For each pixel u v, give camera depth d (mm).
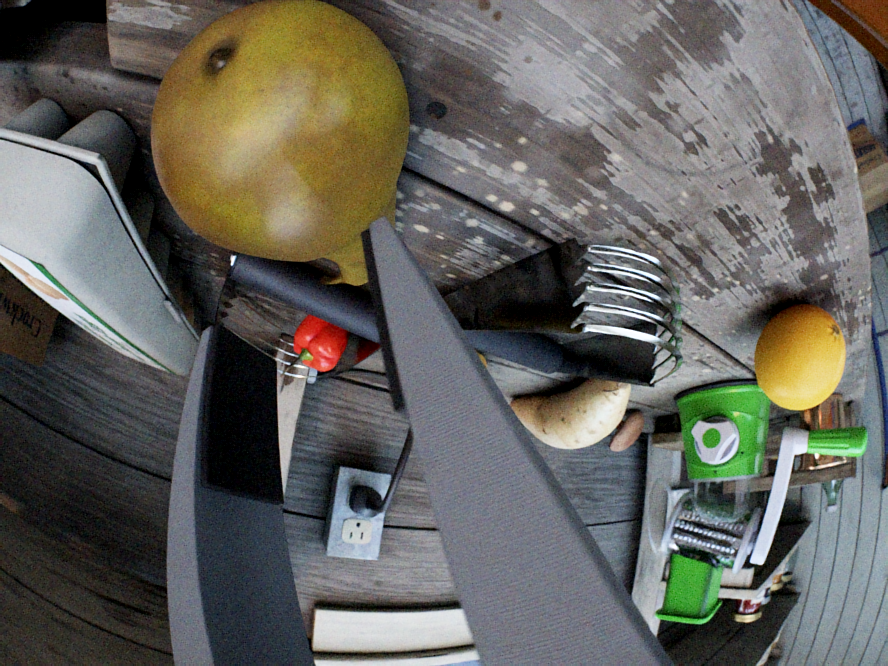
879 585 308
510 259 171
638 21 61
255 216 59
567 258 147
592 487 599
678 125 87
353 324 208
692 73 69
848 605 383
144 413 305
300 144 51
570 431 328
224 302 219
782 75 57
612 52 72
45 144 62
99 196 85
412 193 137
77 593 120
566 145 105
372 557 352
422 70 87
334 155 57
